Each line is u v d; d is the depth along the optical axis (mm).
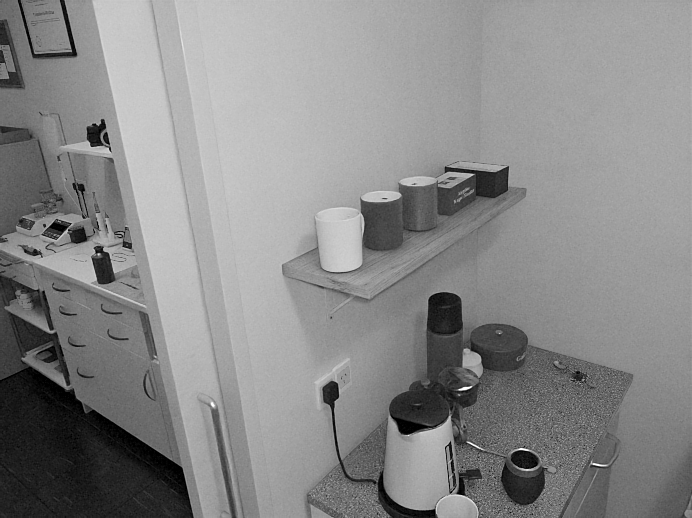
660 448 1562
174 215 898
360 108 1132
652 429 1557
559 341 1642
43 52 2883
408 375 1506
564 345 1636
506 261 1661
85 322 2533
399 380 1472
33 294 3289
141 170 838
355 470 1260
